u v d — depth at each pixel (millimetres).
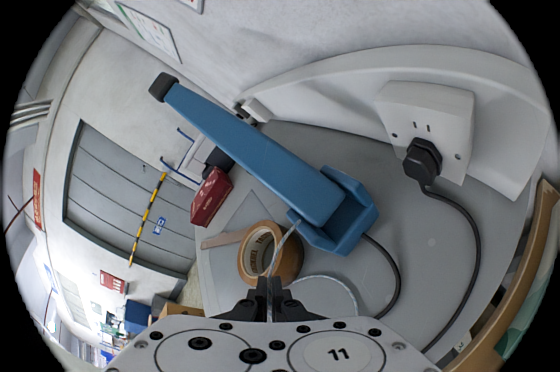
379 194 204
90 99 828
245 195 457
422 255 133
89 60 575
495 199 83
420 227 148
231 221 446
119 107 1090
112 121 1105
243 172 541
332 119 291
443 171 117
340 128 302
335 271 198
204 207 518
